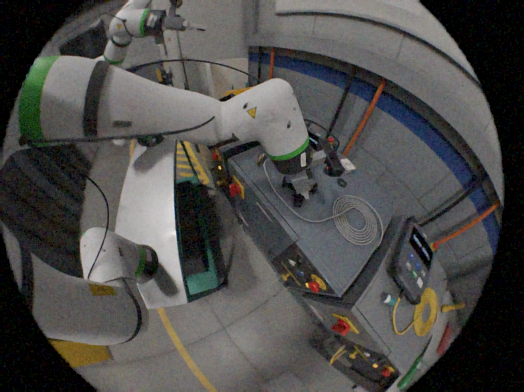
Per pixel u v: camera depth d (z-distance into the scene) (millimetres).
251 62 823
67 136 79
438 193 282
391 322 195
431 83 151
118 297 145
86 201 1418
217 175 924
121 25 150
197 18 443
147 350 598
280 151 259
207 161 1032
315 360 635
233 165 521
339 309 295
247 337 796
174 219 520
